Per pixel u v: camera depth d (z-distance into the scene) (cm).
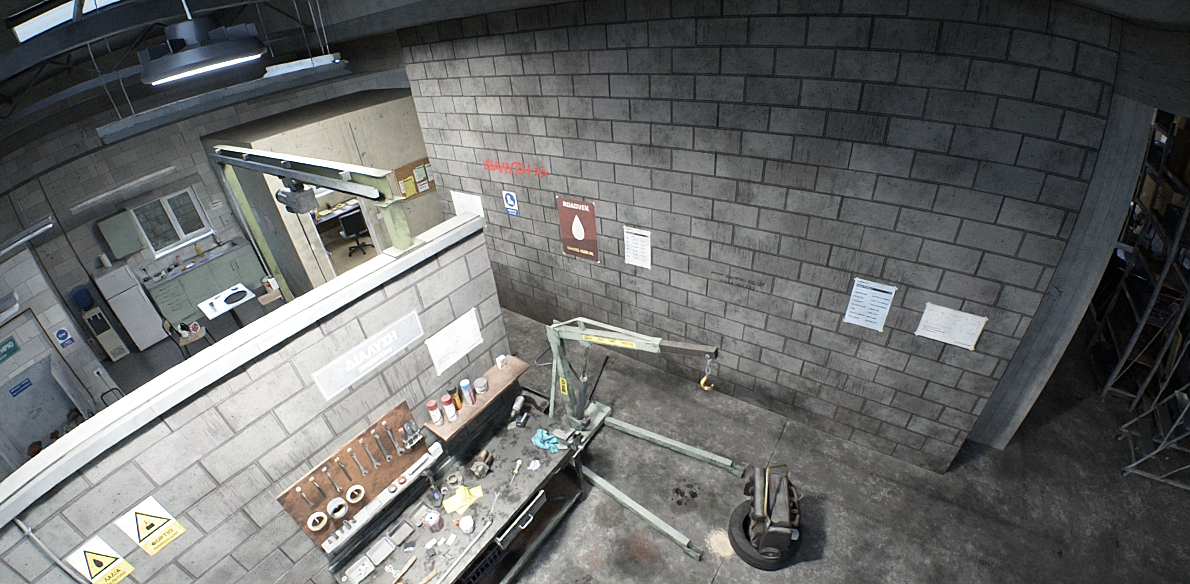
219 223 764.3
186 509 185.4
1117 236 243.4
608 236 471.2
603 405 462.6
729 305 421.1
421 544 279.2
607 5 345.3
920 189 277.5
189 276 701.2
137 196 645.8
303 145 596.7
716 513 368.5
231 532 206.0
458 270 289.4
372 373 256.2
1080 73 188.4
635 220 439.0
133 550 166.4
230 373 191.5
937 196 272.8
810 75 285.7
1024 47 203.3
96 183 590.5
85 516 147.4
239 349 191.2
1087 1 137.0
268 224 660.4
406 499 302.2
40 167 514.6
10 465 329.8
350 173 256.6
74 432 149.3
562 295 566.6
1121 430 335.3
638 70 359.0
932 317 310.7
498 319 333.6
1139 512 268.6
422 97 539.6
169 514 178.5
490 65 449.7
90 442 145.9
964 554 302.0
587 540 361.2
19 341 368.2
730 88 322.7
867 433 393.8
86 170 573.6
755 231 368.2
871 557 317.1
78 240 587.2
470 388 303.1
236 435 199.6
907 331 328.3
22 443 375.9
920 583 292.6
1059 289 287.0
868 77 265.0
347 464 254.8
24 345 373.7
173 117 212.6
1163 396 329.1
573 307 565.1
